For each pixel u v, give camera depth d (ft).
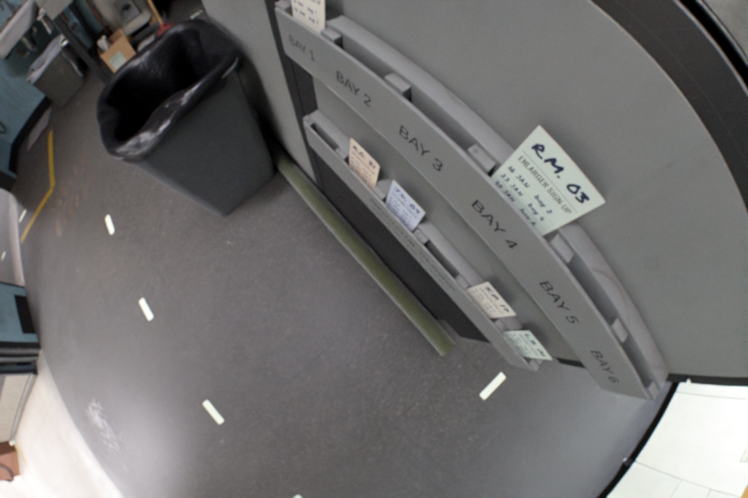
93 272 2.548
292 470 2.346
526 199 0.584
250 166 2.476
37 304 2.271
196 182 2.038
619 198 0.429
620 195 0.423
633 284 0.511
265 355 2.603
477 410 2.637
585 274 0.569
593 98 0.349
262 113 2.604
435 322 2.657
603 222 0.501
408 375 2.676
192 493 2.101
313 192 2.810
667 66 0.207
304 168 2.824
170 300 2.614
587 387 2.754
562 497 2.392
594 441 2.593
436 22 0.478
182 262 2.716
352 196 2.083
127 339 2.446
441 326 2.804
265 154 2.529
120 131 1.336
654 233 0.394
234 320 2.647
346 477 2.379
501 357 2.776
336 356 2.664
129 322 2.494
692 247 0.322
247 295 2.714
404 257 2.110
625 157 0.367
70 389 2.115
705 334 0.350
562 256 0.563
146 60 1.448
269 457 2.357
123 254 2.652
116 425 2.153
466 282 1.236
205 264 2.738
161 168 1.602
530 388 2.719
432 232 1.258
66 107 3.047
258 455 2.349
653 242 0.406
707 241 0.285
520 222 0.596
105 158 2.889
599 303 0.579
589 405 2.703
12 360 1.458
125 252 2.660
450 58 0.534
